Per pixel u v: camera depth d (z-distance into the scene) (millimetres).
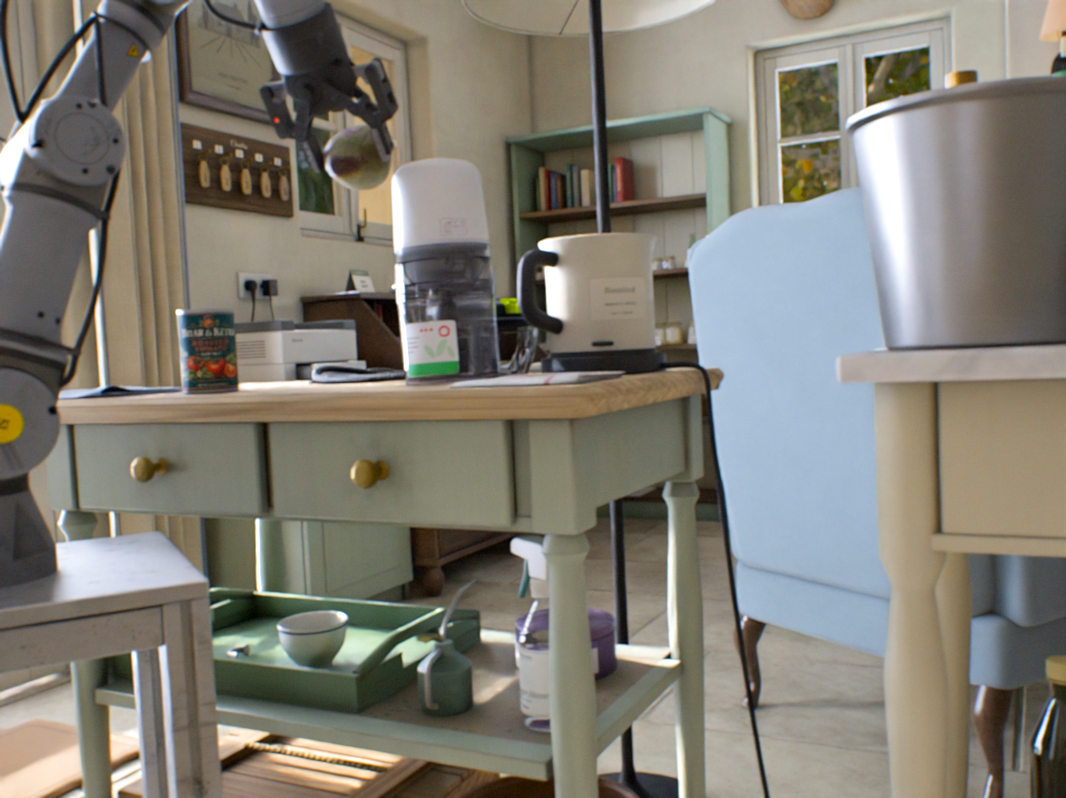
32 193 824
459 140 4448
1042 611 1650
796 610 2050
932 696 828
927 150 806
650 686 1212
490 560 3874
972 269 802
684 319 4789
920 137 808
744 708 2204
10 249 824
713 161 4401
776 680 2373
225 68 3153
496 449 984
